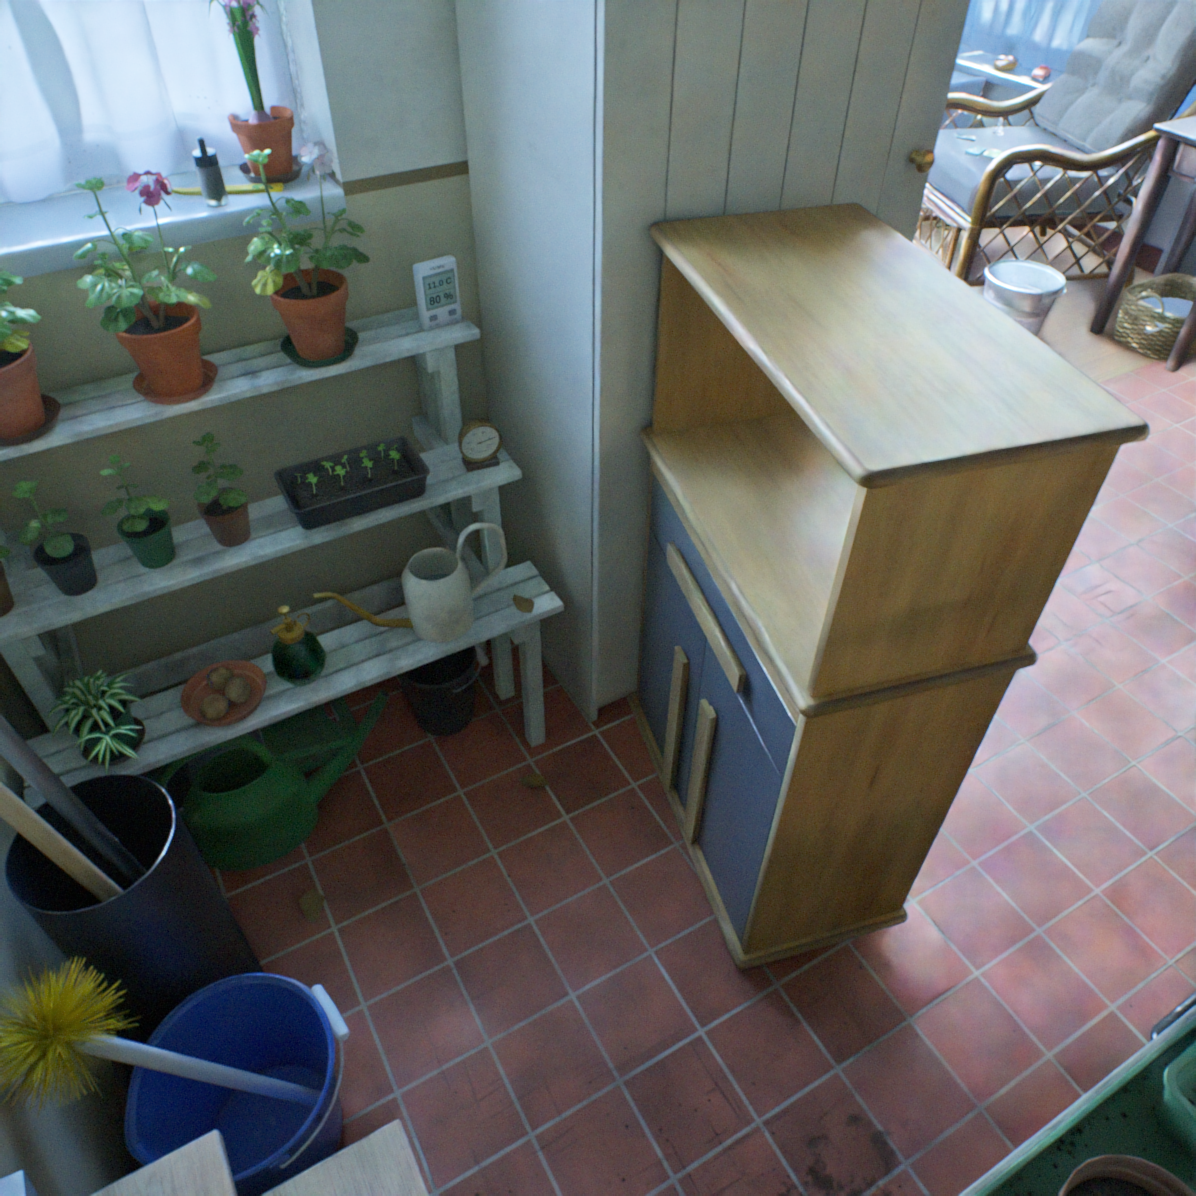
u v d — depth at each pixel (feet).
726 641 4.116
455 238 5.179
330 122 4.504
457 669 6.291
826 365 3.102
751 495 4.308
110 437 4.877
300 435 5.437
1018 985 4.960
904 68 4.202
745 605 3.772
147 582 4.485
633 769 5.998
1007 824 5.706
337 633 5.152
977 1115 4.483
